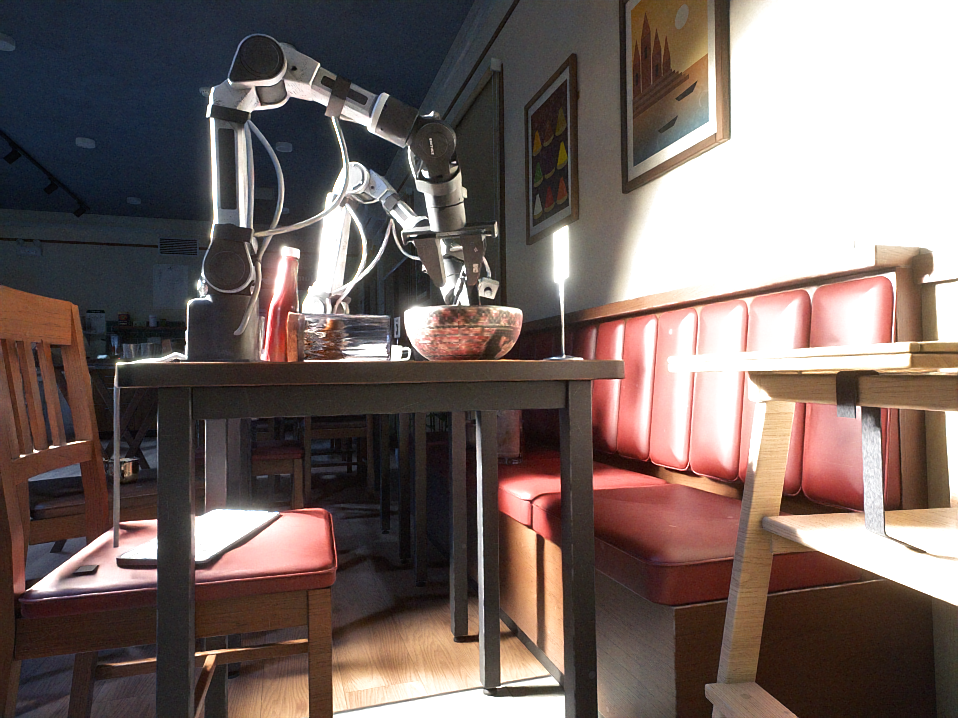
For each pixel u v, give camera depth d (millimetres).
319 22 3892
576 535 984
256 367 805
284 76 865
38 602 828
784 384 766
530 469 1817
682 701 968
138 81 4643
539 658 1602
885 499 1101
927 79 1131
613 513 1222
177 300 8604
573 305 2479
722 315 1523
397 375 858
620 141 2132
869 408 668
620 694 1122
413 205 5425
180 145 5908
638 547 1032
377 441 3999
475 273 1006
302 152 6117
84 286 8282
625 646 1104
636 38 2010
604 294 2242
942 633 1109
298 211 8284
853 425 1151
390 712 1375
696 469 1576
